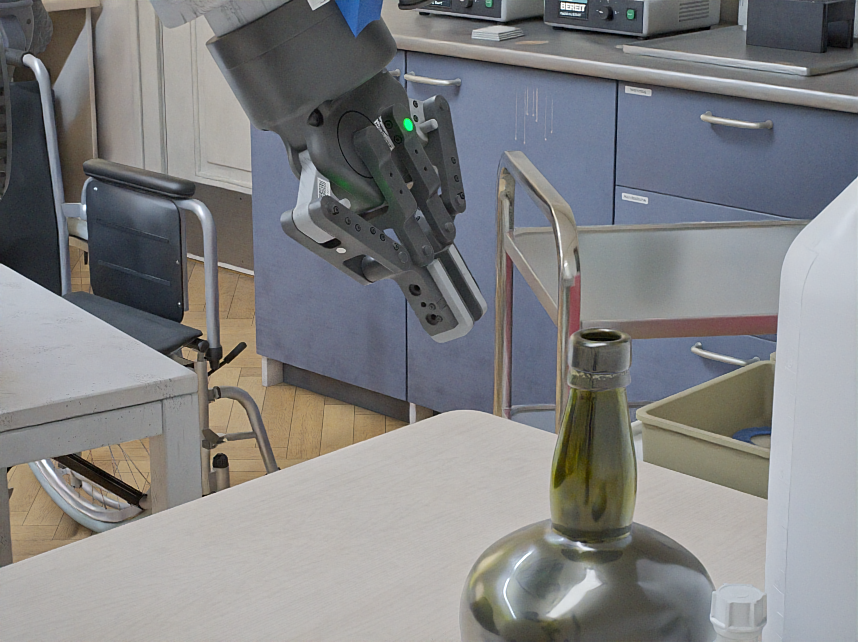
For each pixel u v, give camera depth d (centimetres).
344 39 80.4
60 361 147.8
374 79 85.3
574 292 227.9
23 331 155.6
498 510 117.4
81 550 111.4
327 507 117.9
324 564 109.4
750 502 118.7
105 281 330.7
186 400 144.9
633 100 343.4
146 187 314.9
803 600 89.1
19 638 100.1
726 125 326.0
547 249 266.1
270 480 122.3
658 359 351.8
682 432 132.2
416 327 396.1
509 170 262.6
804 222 281.1
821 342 85.3
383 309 402.2
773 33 356.6
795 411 87.6
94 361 147.8
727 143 330.8
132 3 541.1
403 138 84.5
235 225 533.2
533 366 374.7
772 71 331.2
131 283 325.0
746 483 129.9
